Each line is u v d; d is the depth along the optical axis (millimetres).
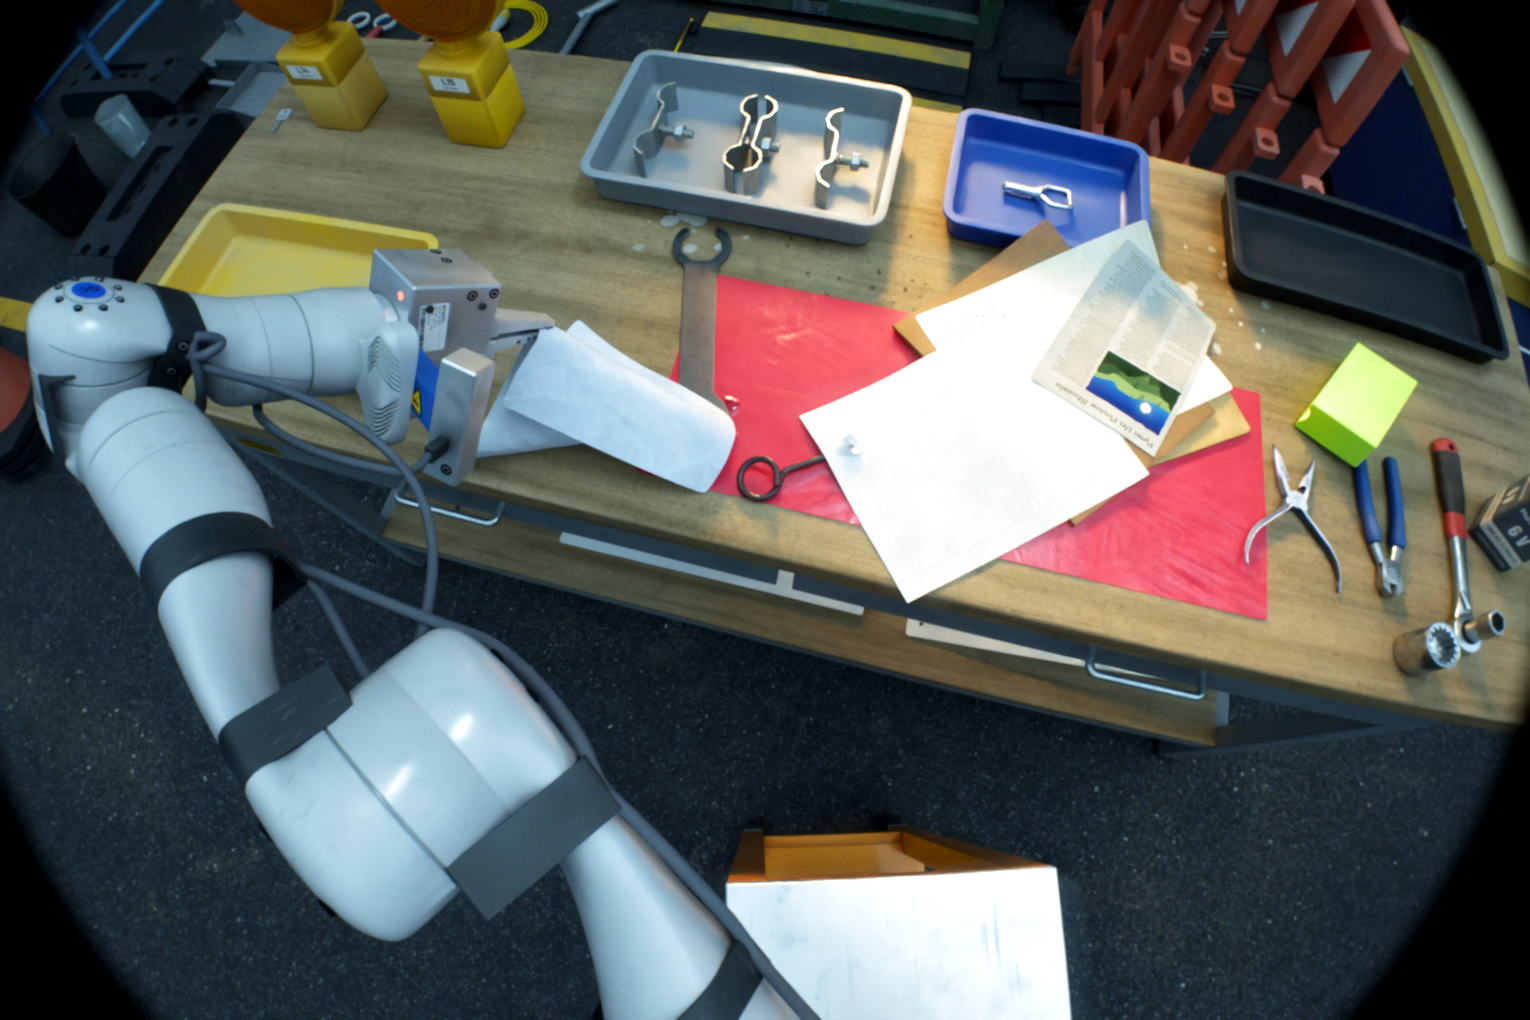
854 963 596
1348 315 753
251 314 404
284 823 227
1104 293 753
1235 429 705
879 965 594
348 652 334
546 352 607
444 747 251
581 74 942
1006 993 581
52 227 1994
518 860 254
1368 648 615
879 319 768
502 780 259
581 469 703
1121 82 1585
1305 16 981
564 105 917
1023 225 816
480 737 257
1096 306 751
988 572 655
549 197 850
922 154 869
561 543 1369
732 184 825
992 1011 576
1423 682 599
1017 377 720
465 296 495
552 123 903
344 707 257
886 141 873
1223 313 770
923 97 2105
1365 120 1771
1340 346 752
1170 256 803
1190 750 1272
